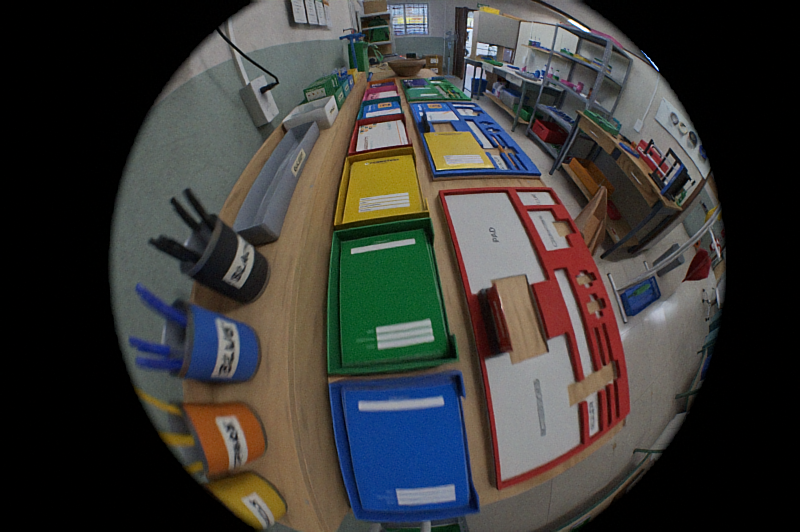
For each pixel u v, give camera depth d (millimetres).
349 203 353
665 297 919
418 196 354
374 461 165
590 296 272
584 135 1222
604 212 975
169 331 82
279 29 205
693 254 1107
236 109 216
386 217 316
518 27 1286
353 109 573
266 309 189
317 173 299
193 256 102
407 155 421
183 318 80
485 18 1256
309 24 344
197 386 109
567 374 218
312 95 393
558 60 1133
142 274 73
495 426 190
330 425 201
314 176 296
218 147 201
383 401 204
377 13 1057
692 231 1145
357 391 210
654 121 469
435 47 3042
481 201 373
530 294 285
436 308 263
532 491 490
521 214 344
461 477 151
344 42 882
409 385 218
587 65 727
